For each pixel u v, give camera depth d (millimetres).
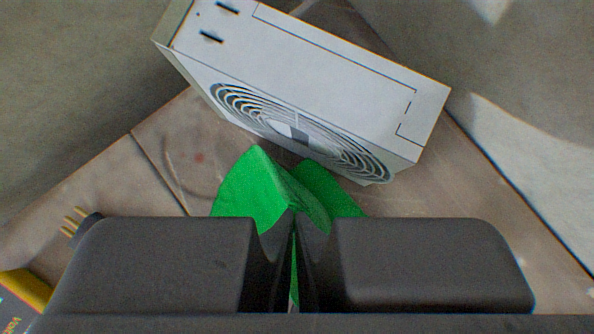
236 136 270
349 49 146
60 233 266
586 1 134
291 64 146
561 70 162
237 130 271
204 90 200
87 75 264
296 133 202
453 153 261
